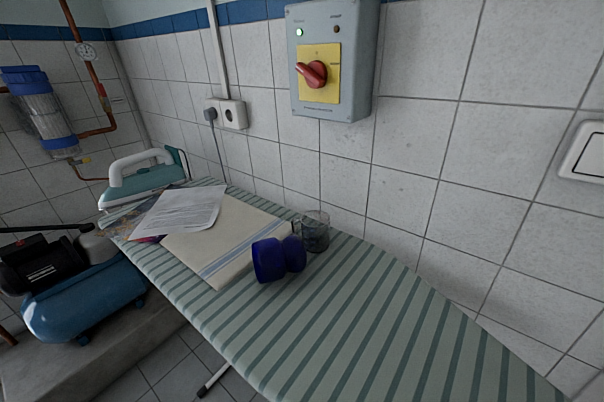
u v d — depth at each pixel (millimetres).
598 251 400
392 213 607
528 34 350
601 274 410
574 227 406
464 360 372
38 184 1073
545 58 349
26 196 1054
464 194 488
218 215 719
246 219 697
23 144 1006
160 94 1077
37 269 929
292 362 377
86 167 1184
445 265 577
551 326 490
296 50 488
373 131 550
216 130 927
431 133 479
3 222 1023
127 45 1077
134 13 953
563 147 375
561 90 352
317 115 520
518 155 412
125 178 829
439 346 391
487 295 547
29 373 1005
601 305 427
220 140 938
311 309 453
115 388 1126
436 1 395
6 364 1037
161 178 884
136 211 760
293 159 740
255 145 822
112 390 1120
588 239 401
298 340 405
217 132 928
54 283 998
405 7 423
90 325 1074
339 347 394
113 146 1245
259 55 658
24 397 934
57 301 984
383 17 449
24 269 908
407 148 519
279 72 640
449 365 367
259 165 854
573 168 365
